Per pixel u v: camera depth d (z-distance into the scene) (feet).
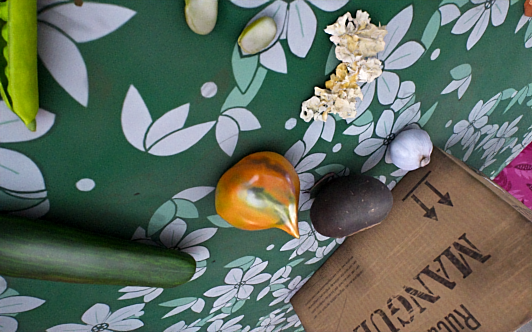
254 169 0.789
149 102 0.621
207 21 0.537
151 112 0.638
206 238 1.030
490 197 1.169
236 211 0.789
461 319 1.170
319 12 0.671
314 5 0.654
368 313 1.454
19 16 0.394
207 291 1.287
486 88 1.271
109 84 0.561
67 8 0.458
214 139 0.765
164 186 0.791
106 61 0.533
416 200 1.377
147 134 0.668
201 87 0.654
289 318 2.134
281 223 0.793
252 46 0.613
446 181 1.297
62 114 0.556
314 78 0.791
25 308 0.839
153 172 0.744
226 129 0.763
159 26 0.535
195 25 0.534
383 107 1.015
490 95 1.333
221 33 0.599
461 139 1.498
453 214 1.254
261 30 0.599
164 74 0.597
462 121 1.370
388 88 0.962
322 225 1.009
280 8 0.623
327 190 1.050
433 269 1.274
